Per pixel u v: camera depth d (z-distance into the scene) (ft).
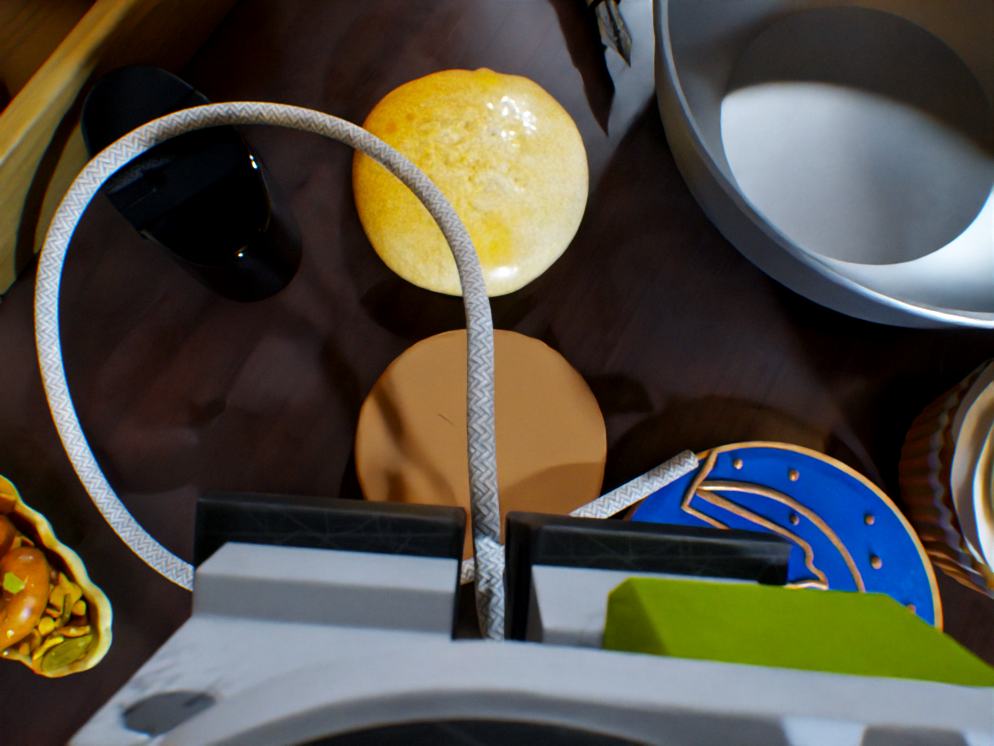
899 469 0.601
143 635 0.569
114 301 0.618
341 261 0.629
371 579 0.209
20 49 0.634
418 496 0.555
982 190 0.645
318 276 0.626
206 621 0.201
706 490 0.575
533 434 0.568
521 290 0.628
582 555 0.233
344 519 0.230
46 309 0.553
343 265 0.629
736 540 0.234
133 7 0.566
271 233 0.553
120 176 0.544
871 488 0.582
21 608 0.500
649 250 0.638
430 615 0.206
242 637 0.194
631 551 0.233
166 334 0.614
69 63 0.551
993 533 0.484
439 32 0.672
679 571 0.234
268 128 0.650
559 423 0.571
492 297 0.627
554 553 0.232
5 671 0.562
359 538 0.230
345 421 0.604
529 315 0.624
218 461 0.596
